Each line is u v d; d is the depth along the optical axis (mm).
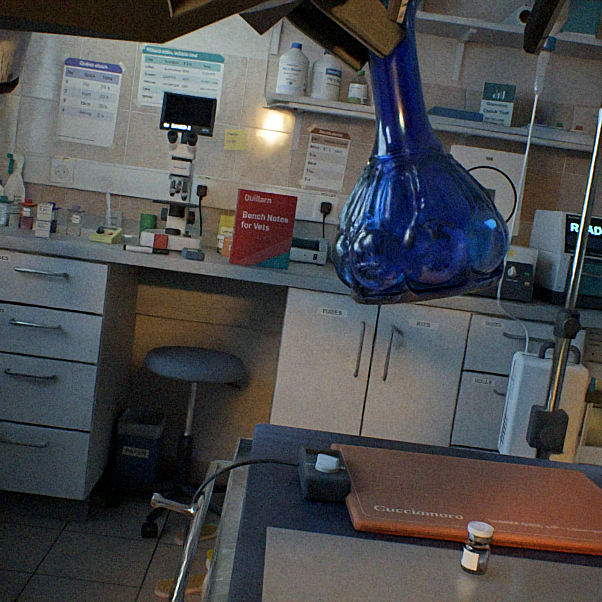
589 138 2793
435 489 1110
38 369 2521
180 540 2605
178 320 3111
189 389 2768
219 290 3048
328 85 2836
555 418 1468
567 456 1525
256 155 3025
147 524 2610
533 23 424
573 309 1458
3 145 3009
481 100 3007
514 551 977
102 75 2976
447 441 2566
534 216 2922
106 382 2691
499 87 2859
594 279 2633
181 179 2688
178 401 3153
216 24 2968
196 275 3039
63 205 3041
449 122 2779
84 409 2539
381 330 2517
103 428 2746
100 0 117
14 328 2503
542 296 2739
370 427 2557
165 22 126
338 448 1233
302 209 3016
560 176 3048
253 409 3161
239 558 860
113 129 3003
